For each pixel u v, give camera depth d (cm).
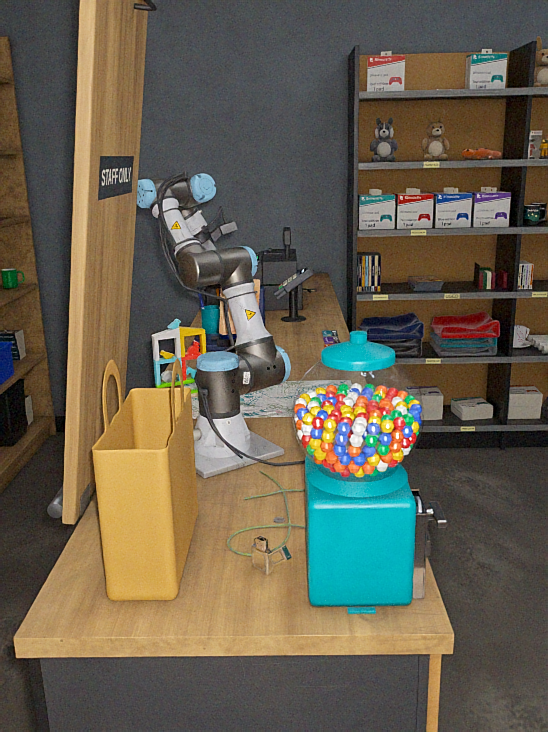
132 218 143.3
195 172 372.3
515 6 347.6
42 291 391.8
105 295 127.7
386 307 390.9
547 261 382.4
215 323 255.1
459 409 385.2
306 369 213.1
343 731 100.4
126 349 153.1
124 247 139.0
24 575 273.0
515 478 344.9
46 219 380.4
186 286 152.6
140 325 396.8
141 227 381.0
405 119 362.3
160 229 152.7
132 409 122.4
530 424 375.0
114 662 97.4
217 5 349.1
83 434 123.5
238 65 356.9
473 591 257.1
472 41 352.4
